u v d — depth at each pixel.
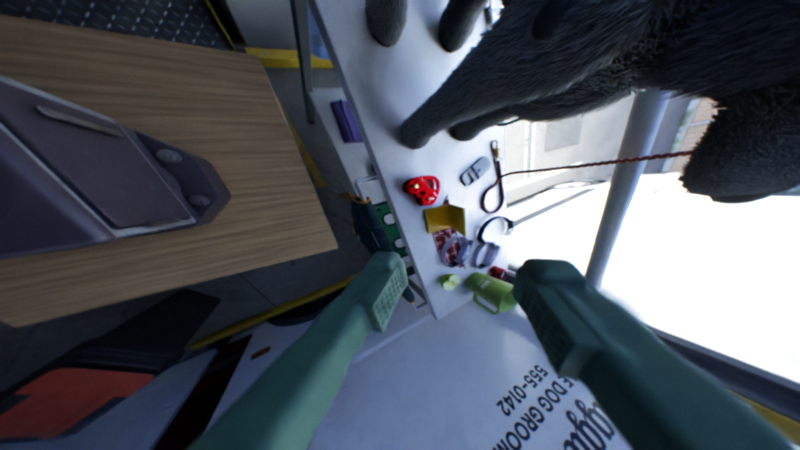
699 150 0.149
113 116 0.251
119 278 0.304
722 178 0.139
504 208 0.615
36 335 0.716
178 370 0.917
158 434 0.644
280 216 0.383
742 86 0.101
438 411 0.517
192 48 0.263
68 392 0.468
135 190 0.197
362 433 0.507
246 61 0.291
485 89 0.191
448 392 0.556
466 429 0.472
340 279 1.267
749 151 0.123
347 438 0.504
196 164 0.273
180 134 0.284
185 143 0.289
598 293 0.054
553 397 0.500
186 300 0.827
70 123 0.163
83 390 0.481
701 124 5.477
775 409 0.303
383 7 0.250
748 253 0.847
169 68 0.259
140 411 0.747
